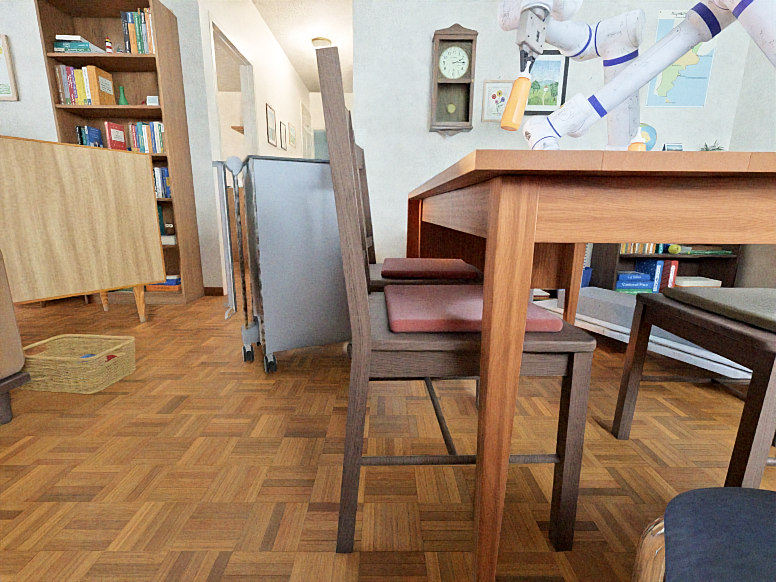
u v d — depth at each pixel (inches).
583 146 108.73
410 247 70.14
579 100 55.37
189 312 98.48
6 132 107.22
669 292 39.25
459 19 101.50
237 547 30.28
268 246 58.46
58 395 54.50
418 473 38.95
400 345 26.15
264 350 61.34
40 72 103.88
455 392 56.34
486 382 23.40
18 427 46.52
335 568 28.57
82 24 100.30
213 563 28.90
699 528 10.64
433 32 102.16
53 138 107.63
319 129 254.87
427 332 27.63
